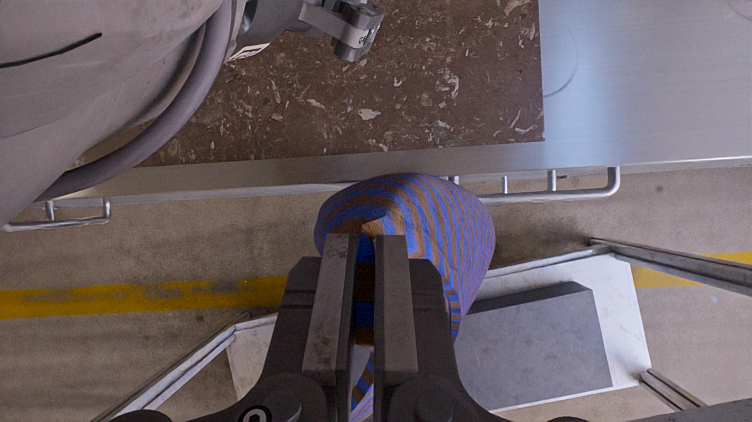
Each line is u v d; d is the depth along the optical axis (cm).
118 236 128.2
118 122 10.5
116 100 8.9
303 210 125.5
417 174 21.1
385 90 34.0
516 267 109.5
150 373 129.0
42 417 130.9
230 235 126.7
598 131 33.5
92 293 129.1
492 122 33.6
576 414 123.6
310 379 6.0
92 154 35.2
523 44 33.4
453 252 16.5
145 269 128.1
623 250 102.3
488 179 95.2
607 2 33.2
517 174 76.6
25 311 130.2
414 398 5.8
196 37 11.2
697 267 77.3
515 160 33.8
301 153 34.4
